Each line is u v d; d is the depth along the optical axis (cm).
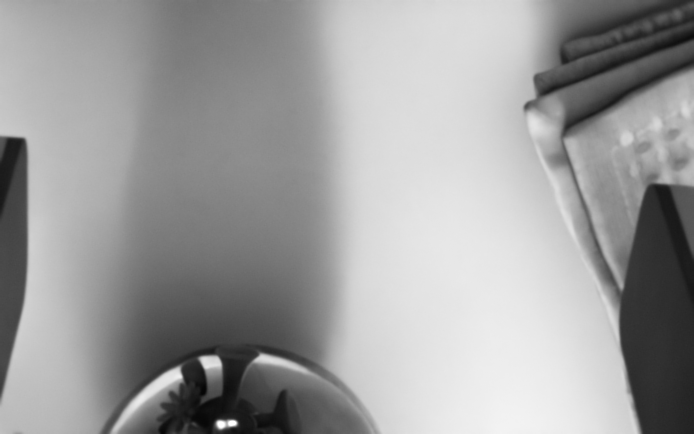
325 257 47.8
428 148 47.8
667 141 47.1
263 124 46.8
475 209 48.4
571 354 49.7
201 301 47.3
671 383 17.9
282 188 47.2
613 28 48.2
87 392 47.1
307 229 47.5
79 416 47.2
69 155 45.9
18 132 45.6
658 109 46.7
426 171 47.9
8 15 45.0
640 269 19.6
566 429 50.1
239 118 46.6
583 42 47.1
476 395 49.3
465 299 48.8
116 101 45.9
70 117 45.8
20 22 45.1
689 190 19.2
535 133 46.4
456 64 47.5
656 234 19.0
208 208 46.9
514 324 49.2
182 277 47.1
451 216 48.3
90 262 46.5
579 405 50.0
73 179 46.1
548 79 46.5
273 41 46.4
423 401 49.1
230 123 46.6
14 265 18.8
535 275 49.0
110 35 45.6
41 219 46.1
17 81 45.3
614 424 50.3
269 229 47.3
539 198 48.7
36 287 46.4
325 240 47.7
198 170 46.7
